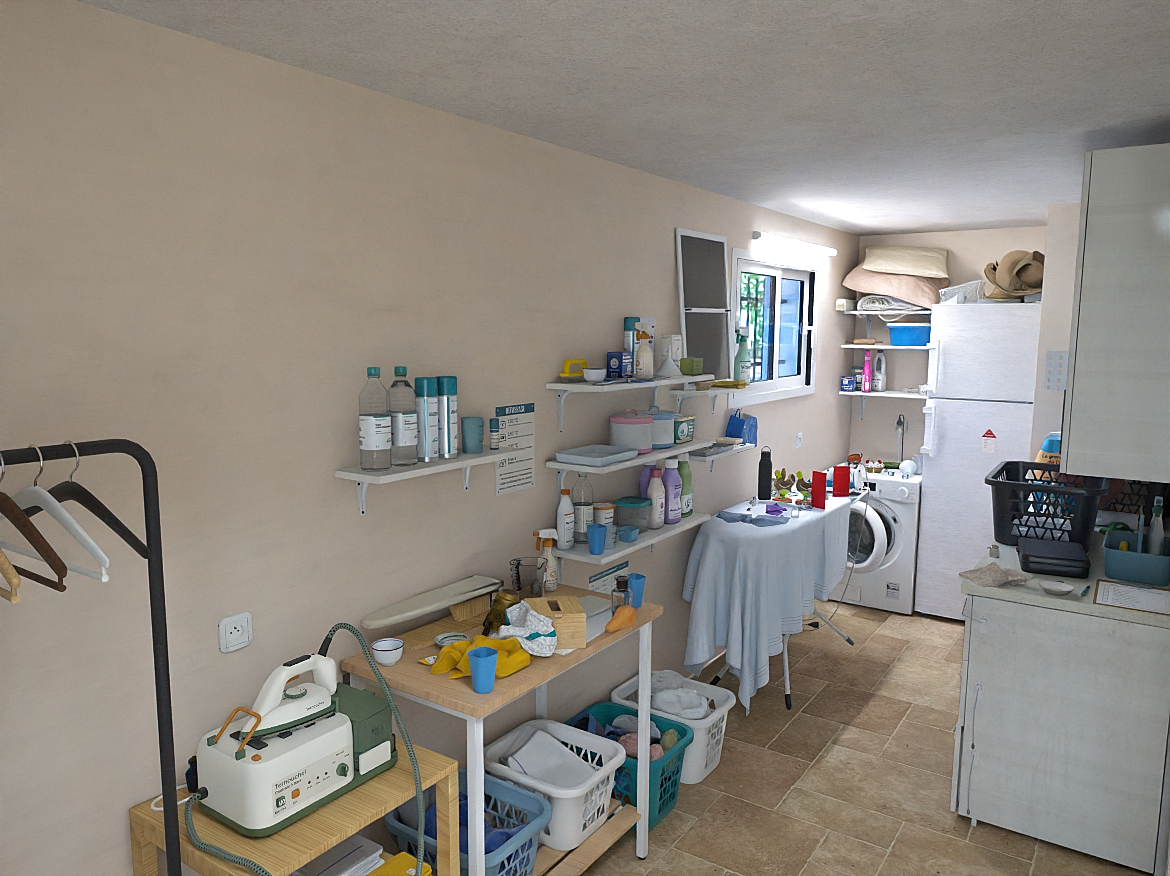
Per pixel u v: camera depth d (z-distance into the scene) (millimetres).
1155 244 2546
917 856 2854
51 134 1605
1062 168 3283
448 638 2407
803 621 5119
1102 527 3791
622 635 2526
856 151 2984
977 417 4891
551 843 2608
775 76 2091
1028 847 2907
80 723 1736
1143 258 2566
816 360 5266
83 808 1754
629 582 2686
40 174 1595
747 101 2326
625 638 3565
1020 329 4721
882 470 5495
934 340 4992
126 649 1803
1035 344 4692
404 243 2365
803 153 3023
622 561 3494
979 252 5376
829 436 5594
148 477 1536
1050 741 2853
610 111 2443
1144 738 2696
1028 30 1758
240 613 2020
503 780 2773
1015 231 5249
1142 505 3776
